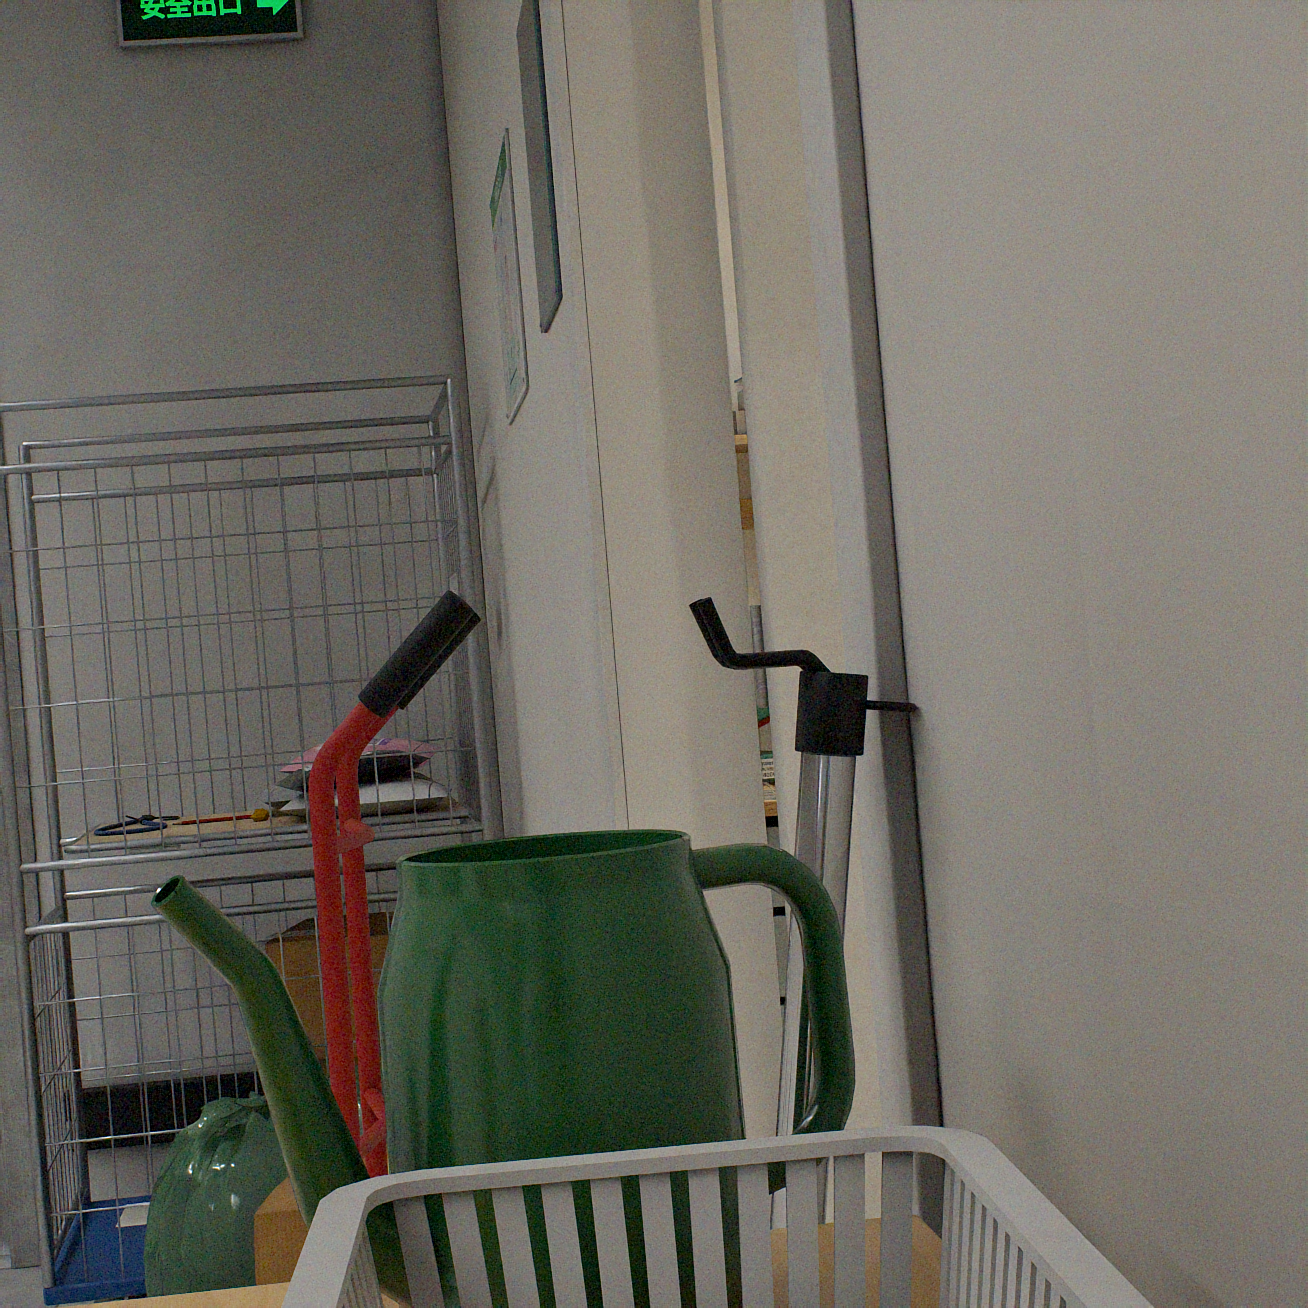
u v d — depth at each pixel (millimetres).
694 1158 613
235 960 660
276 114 4650
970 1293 574
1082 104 615
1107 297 607
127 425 4614
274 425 4397
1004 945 768
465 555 3839
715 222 2047
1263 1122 542
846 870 860
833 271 897
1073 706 668
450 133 4539
